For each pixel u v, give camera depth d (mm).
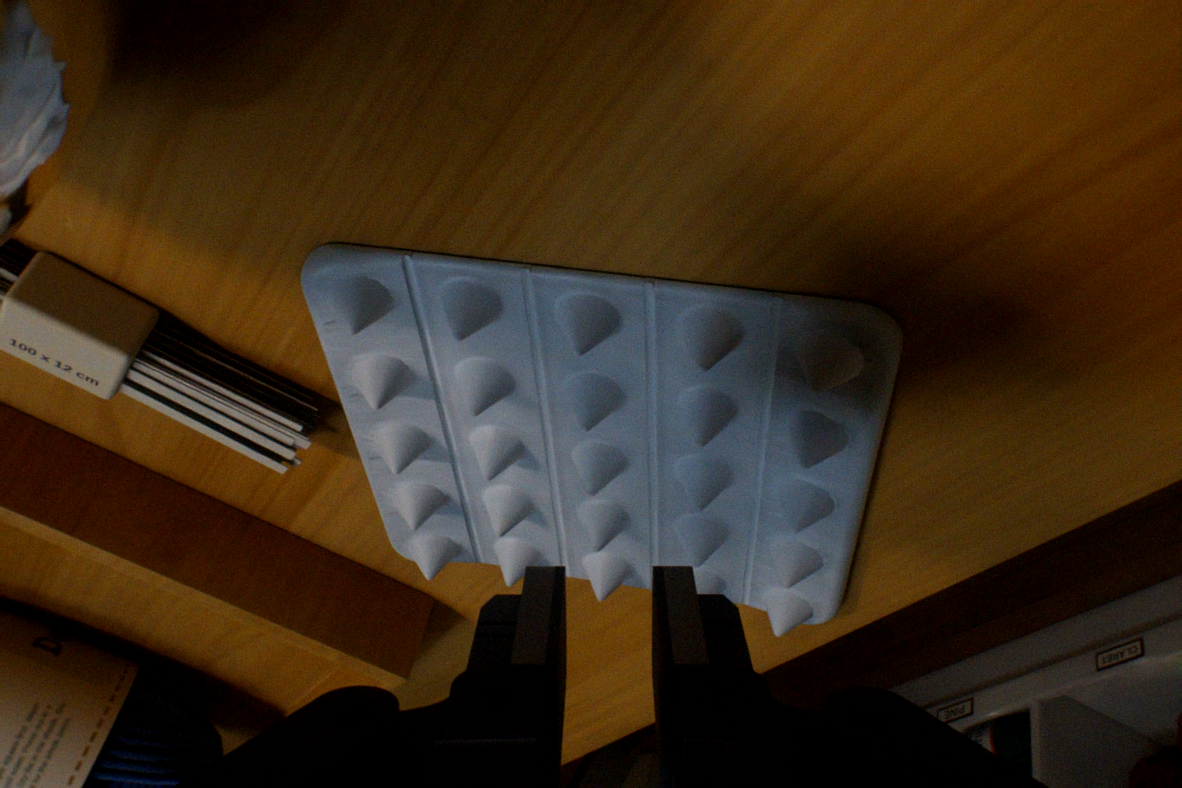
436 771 128
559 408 266
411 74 204
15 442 318
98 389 273
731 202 211
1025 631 1773
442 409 277
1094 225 198
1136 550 1558
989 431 245
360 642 340
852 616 315
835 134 195
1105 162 188
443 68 201
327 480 318
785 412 248
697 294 228
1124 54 173
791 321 227
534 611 179
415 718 156
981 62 179
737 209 212
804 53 184
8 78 130
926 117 188
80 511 318
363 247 240
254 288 259
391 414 277
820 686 2056
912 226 207
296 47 204
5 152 137
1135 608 1618
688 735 143
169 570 322
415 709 159
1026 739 1709
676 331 237
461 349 256
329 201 233
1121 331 215
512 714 148
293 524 341
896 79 184
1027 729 1717
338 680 399
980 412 241
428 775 127
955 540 278
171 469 331
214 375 278
